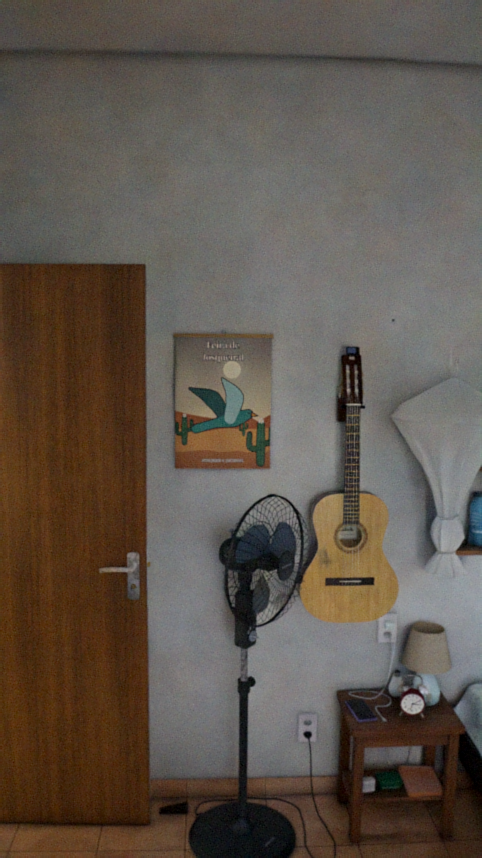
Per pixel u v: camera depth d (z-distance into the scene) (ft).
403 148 8.743
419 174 8.791
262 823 8.829
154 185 8.649
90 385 8.299
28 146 8.519
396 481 9.239
